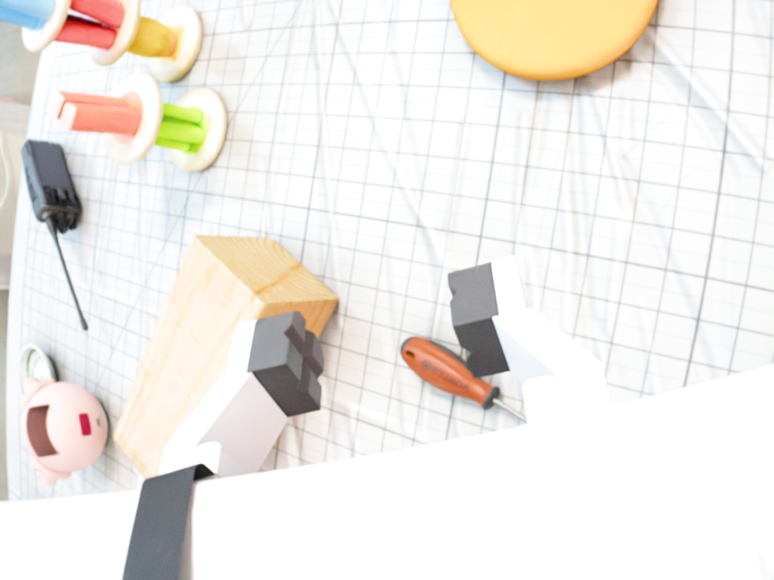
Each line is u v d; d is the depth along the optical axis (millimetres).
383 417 497
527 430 97
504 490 91
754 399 85
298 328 147
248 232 573
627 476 85
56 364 765
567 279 419
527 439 96
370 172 502
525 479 91
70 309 742
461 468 96
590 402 104
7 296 2764
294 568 93
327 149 524
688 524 78
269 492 104
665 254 383
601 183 405
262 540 98
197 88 612
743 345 357
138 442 525
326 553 93
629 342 396
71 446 639
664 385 384
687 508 79
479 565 84
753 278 353
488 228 449
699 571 73
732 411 85
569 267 418
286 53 549
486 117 448
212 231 598
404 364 487
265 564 95
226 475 124
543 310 428
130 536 104
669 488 82
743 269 357
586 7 381
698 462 83
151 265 650
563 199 419
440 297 470
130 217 670
